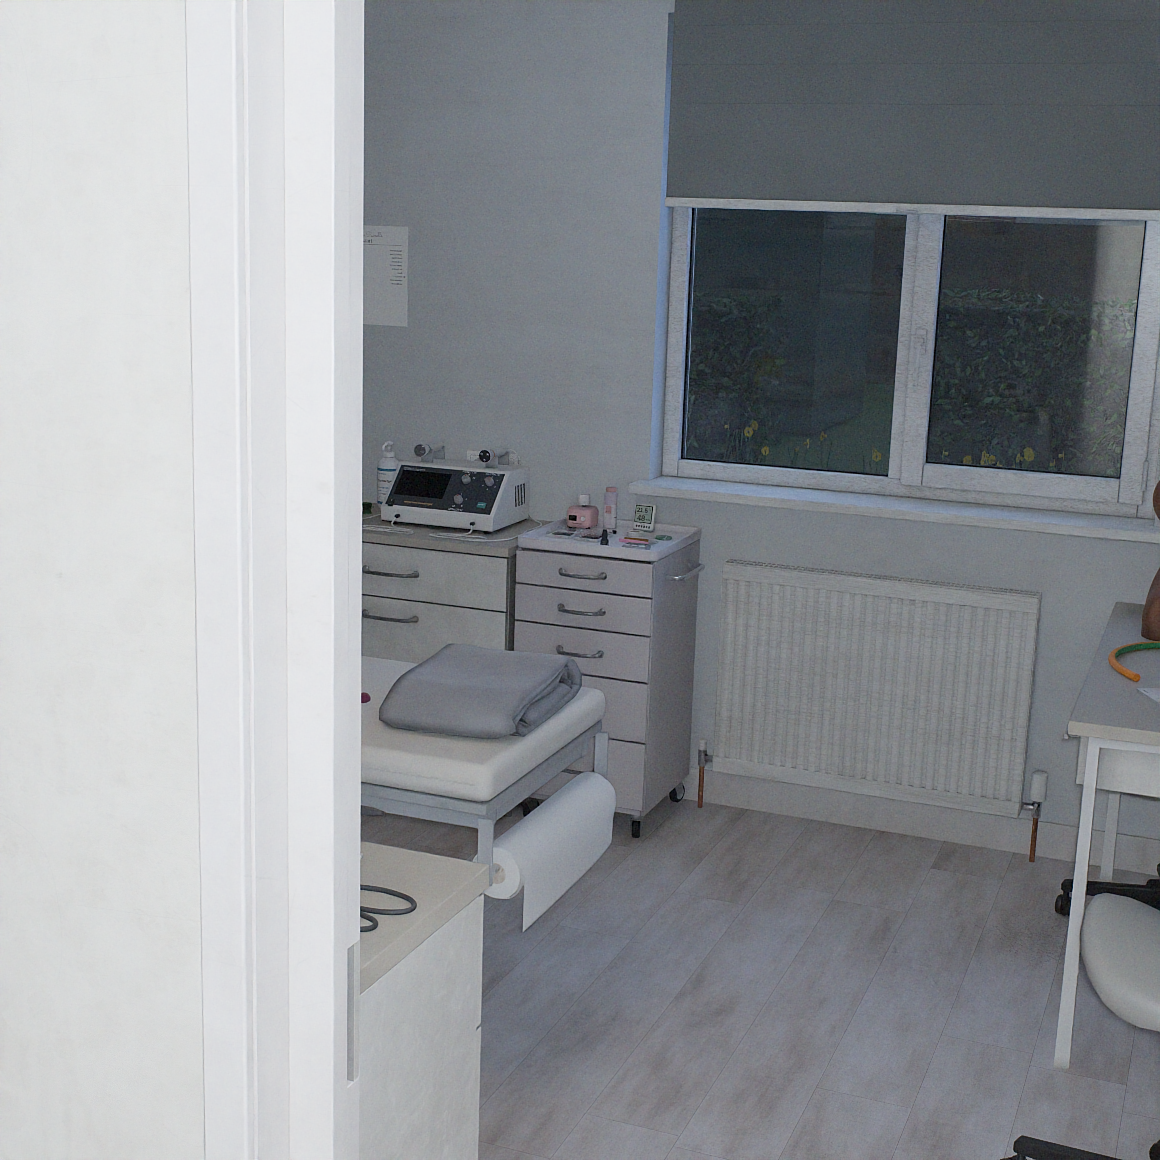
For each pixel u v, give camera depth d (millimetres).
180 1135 1468
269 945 1419
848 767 4691
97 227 1325
